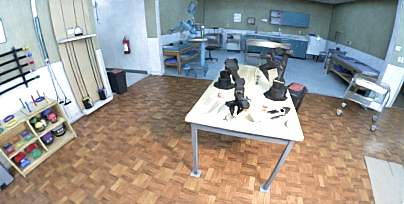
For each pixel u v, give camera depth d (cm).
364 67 273.3
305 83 351.6
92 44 215.2
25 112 126.8
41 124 140.2
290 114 106.2
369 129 182.0
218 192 124.8
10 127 103.7
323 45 573.5
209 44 751.2
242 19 643.2
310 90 314.6
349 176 120.1
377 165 121.5
